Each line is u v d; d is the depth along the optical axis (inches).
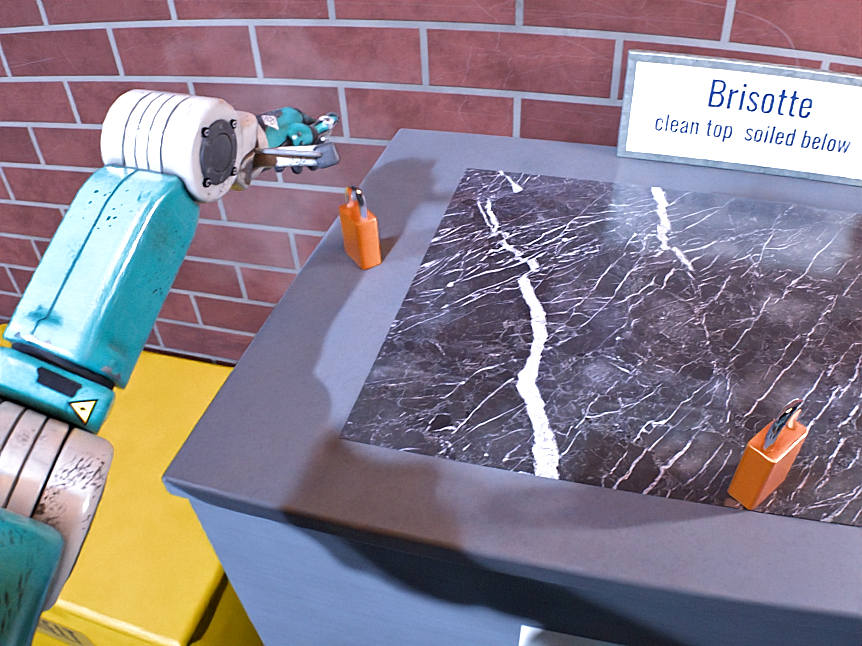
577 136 29.89
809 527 14.51
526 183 27.04
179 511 36.41
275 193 36.59
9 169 41.02
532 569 14.51
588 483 15.88
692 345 19.35
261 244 39.29
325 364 19.52
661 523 14.94
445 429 17.40
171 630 31.01
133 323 12.79
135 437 40.69
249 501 16.03
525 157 28.87
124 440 40.52
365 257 22.69
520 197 26.20
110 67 34.03
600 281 21.89
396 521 15.38
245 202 37.57
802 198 25.58
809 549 14.08
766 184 26.49
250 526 17.84
